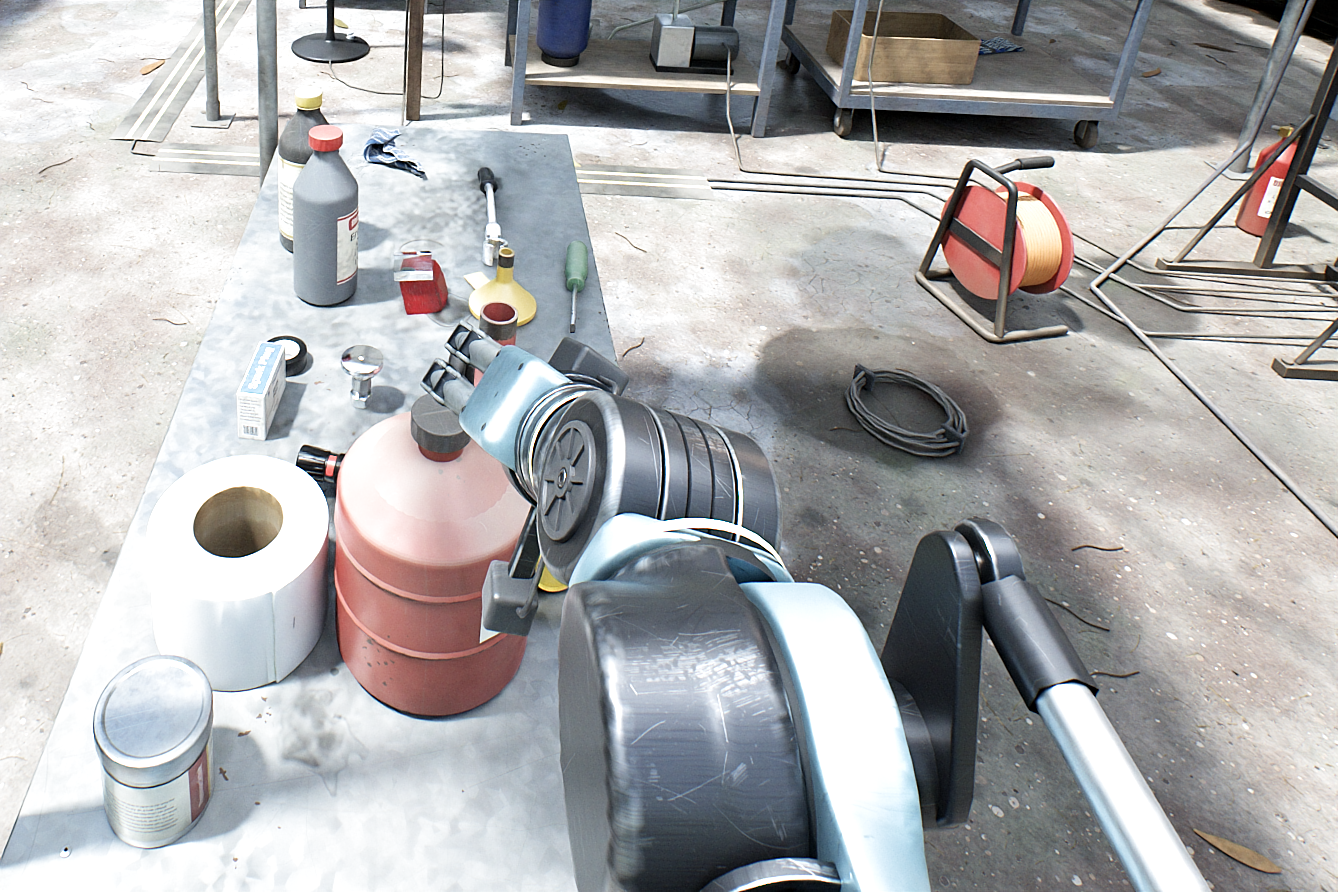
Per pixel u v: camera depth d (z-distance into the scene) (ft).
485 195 5.328
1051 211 8.259
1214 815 4.834
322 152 4.188
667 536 1.167
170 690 2.429
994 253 8.250
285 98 12.276
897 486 6.729
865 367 7.641
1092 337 8.354
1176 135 12.203
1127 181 11.017
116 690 2.424
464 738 2.634
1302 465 7.052
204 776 2.400
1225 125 12.536
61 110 11.727
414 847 2.388
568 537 1.286
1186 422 7.424
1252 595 6.021
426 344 4.148
